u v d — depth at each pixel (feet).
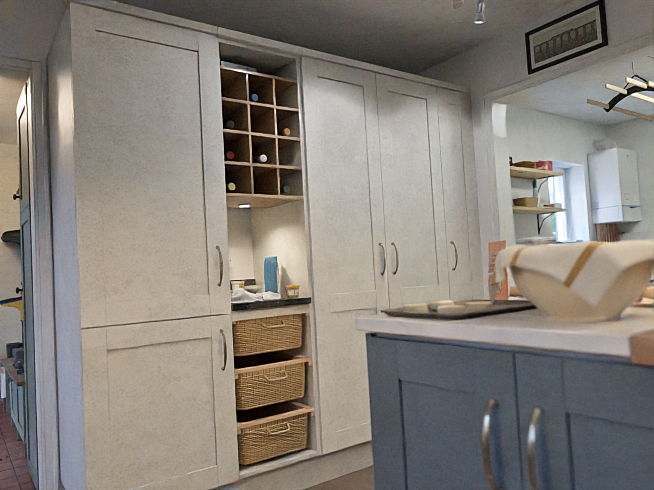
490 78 10.544
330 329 8.435
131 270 6.710
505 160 10.649
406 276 9.534
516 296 4.880
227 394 7.329
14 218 16.171
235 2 8.549
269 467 7.703
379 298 9.087
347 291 8.721
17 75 7.926
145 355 6.738
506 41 10.226
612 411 2.572
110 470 6.378
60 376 7.558
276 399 7.920
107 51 6.724
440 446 3.524
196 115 7.374
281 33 9.748
